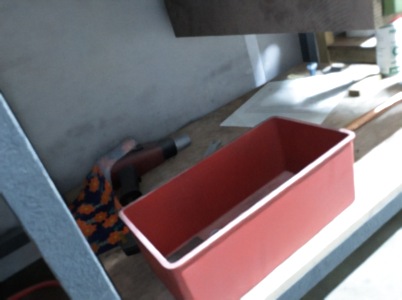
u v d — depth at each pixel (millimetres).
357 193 632
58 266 337
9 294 950
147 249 516
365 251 715
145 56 1068
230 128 1033
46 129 975
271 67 1327
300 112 979
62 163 1020
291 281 530
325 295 659
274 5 631
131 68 1055
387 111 841
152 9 1045
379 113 822
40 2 895
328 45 1378
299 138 669
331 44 1377
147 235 611
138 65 1064
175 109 1164
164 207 617
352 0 504
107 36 998
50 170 1007
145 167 934
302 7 582
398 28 930
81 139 1031
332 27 553
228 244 470
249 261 502
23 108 933
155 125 1141
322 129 609
